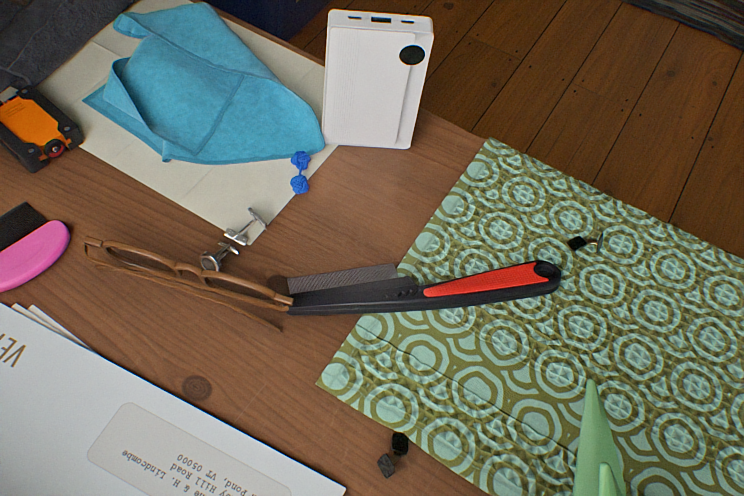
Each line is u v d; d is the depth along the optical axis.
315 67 0.565
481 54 1.812
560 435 0.404
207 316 0.431
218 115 0.520
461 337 0.434
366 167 0.510
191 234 0.464
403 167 0.513
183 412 0.390
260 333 0.428
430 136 0.533
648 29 1.929
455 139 0.533
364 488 0.380
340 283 0.446
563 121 1.697
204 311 0.433
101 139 0.504
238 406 0.400
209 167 0.498
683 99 1.778
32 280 0.435
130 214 0.469
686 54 1.881
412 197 0.497
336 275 0.453
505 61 1.804
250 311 0.436
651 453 0.402
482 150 0.525
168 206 0.476
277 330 0.425
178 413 0.389
